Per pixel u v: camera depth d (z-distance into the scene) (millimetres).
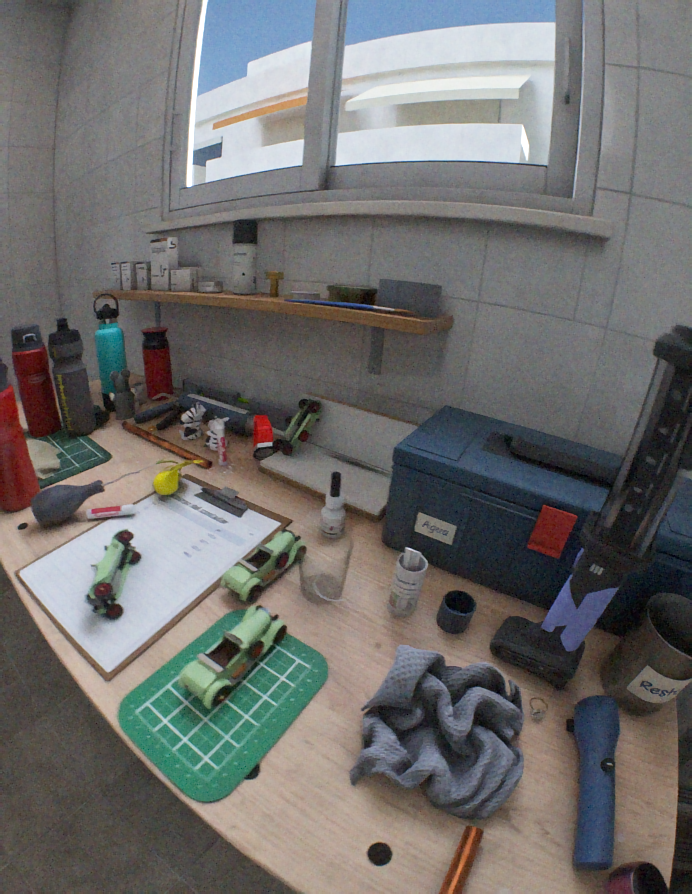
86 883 452
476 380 602
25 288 1232
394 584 387
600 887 133
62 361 641
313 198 637
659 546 306
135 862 541
